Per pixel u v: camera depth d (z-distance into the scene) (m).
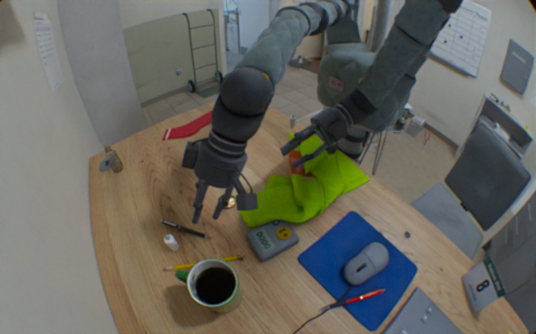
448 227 0.708
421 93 2.055
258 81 0.264
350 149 0.951
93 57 0.632
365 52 0.640
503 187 0.517
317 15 0.391
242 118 0.294
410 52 0.275
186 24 2.128
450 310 0.258
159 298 0.321
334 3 0.491
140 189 0.516
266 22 3.045
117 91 0.823
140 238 0.412
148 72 2.229
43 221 0.209
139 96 2.341
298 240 0.407
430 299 0.283
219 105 0.292
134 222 0.441
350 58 0.624
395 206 0.481
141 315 0.288
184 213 0.469
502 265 0.558
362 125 0.719
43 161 0.269
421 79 1.961
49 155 0.305
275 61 0.291
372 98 0.420
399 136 2.023
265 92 0.272
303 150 0.595
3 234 0.092
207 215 0.468
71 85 0.568
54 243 0.219
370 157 1.750
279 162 0.595
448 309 0.261
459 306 0.256
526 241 0.411
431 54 1.668
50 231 0.221
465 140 1.576
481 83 1.261
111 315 0.274
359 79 0.620
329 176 0.519
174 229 0.437
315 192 0.476
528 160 0.925
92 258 0.344
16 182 0.155
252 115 0.299
